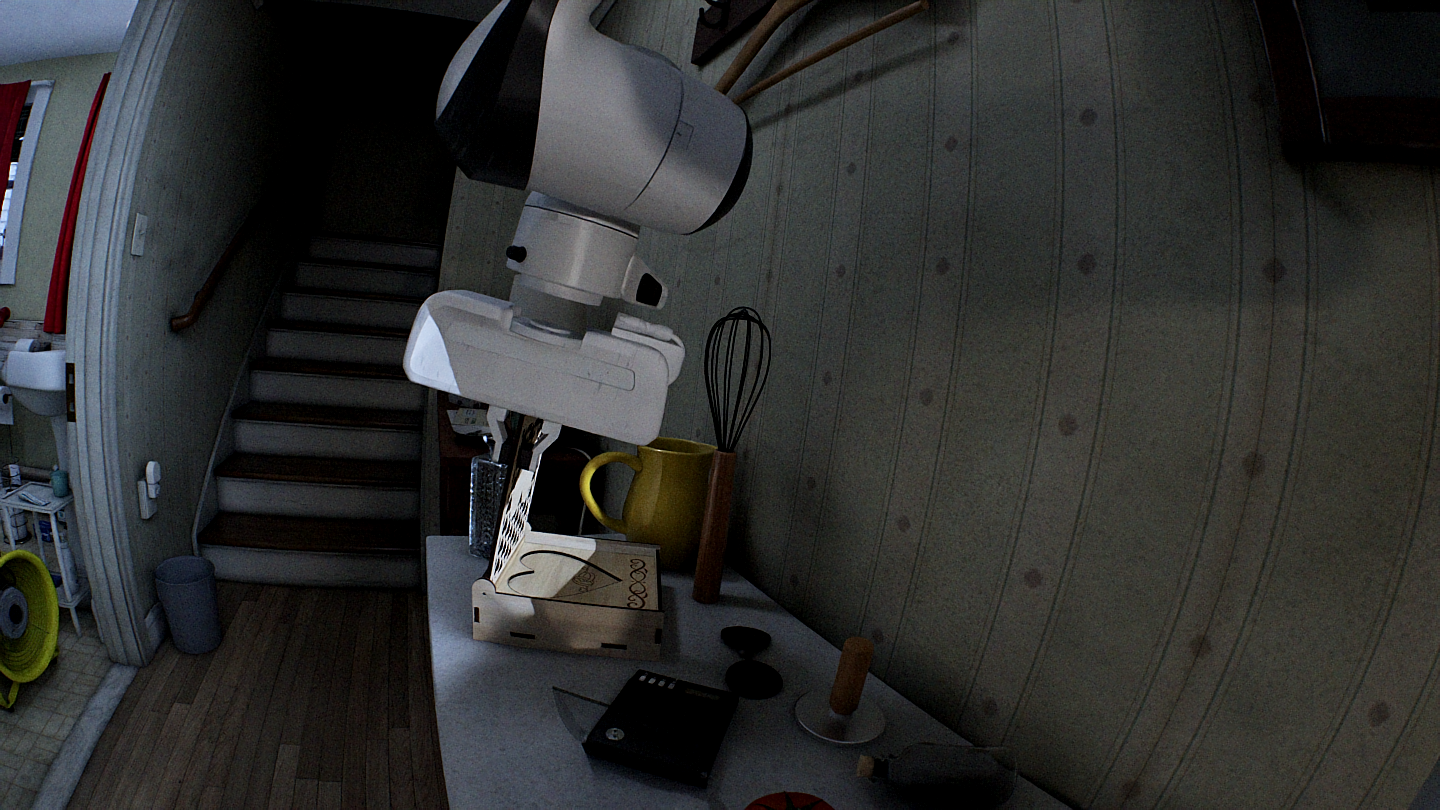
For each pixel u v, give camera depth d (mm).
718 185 290
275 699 1070
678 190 284
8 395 1034
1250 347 213
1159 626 246
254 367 2052
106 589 865
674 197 288
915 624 422
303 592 1637
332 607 1604
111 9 944
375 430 2184
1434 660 83
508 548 474
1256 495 205
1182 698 220
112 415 899
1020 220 359
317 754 947
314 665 1271
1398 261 126
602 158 257
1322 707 139
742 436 685
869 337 500
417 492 2080
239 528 1605
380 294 2717
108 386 878
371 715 1152
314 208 2928
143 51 745
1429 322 111
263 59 1503
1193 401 245
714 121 275
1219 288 230
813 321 575
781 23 607
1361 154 132
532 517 1835
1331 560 158
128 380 997
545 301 1053
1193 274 245
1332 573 156
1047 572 324
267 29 1433
